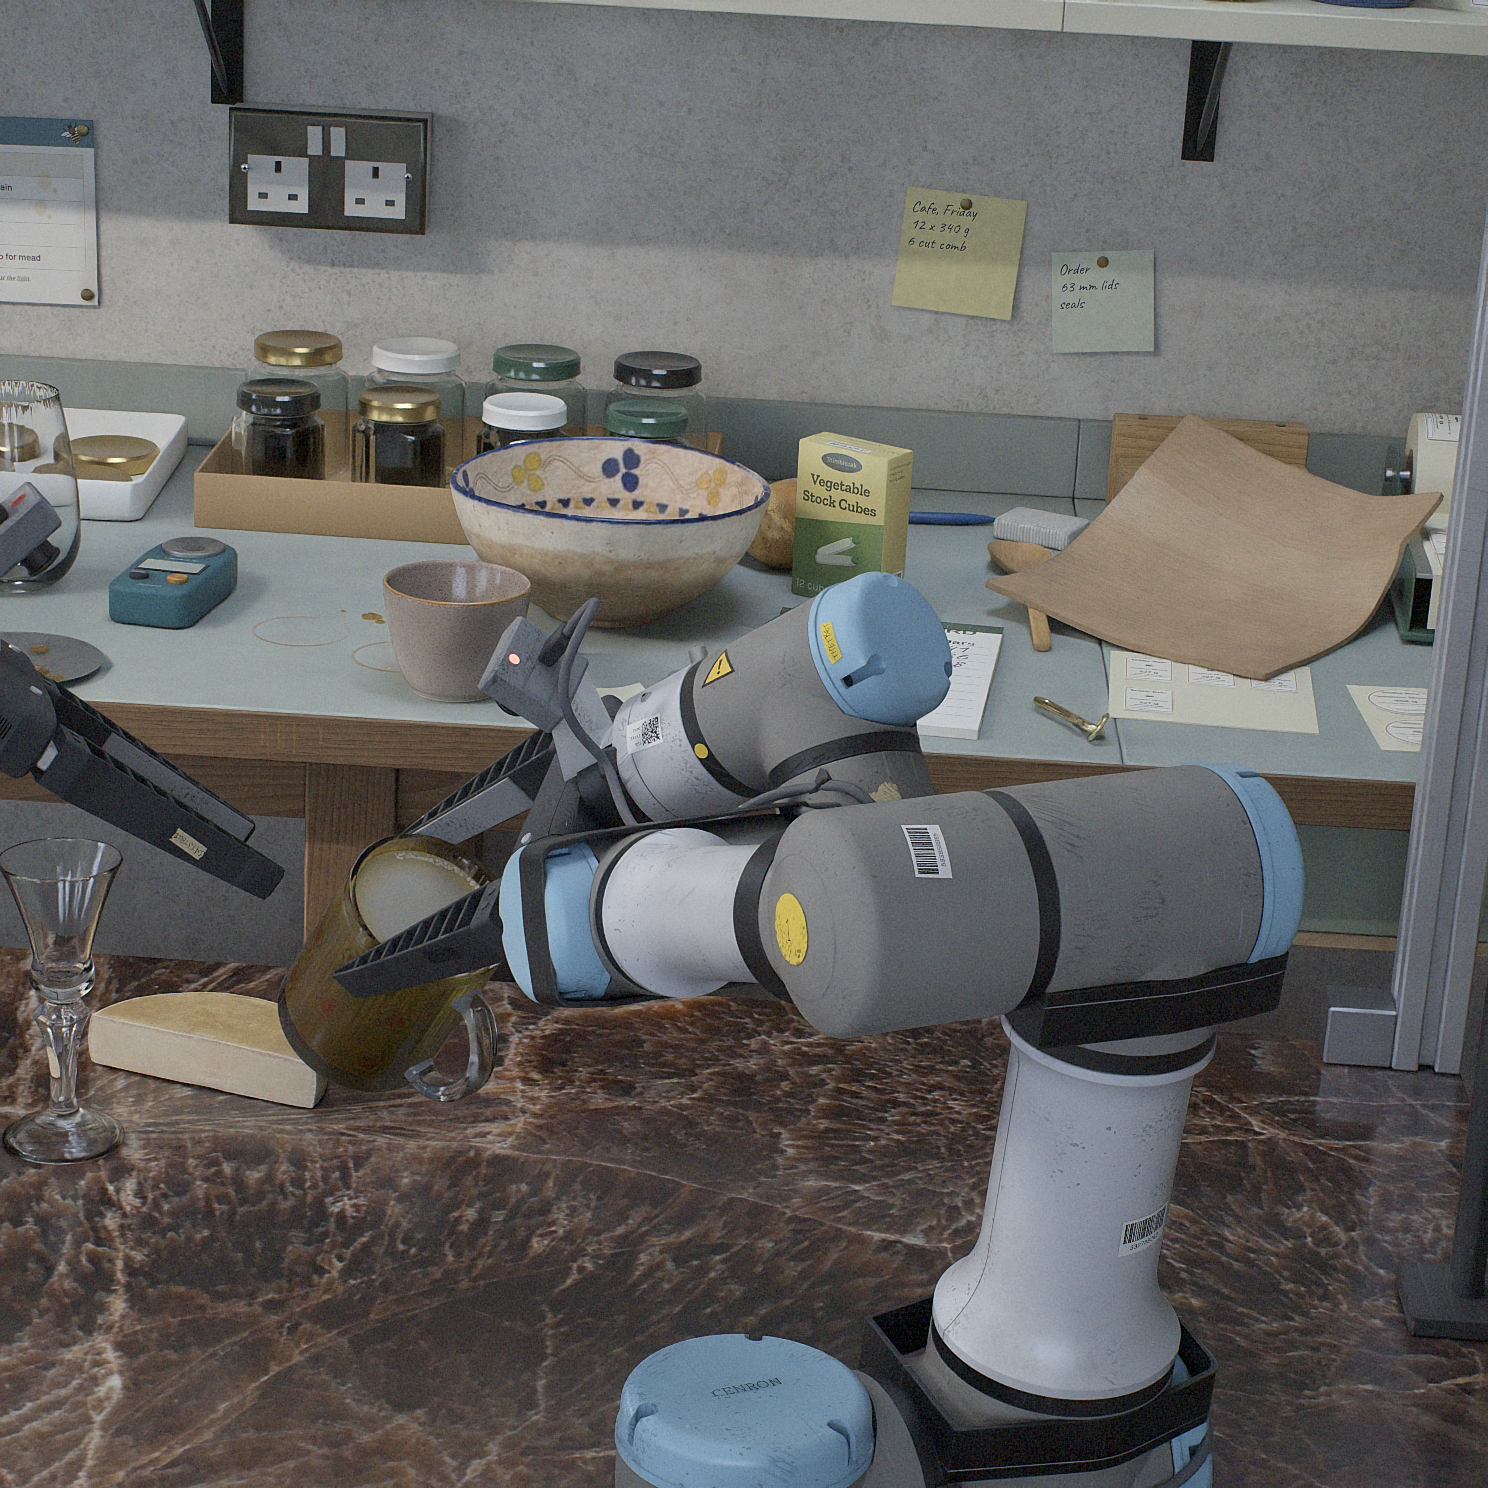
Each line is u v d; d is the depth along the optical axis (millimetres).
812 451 2357
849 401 2670
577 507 2398
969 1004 1139
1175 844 1159
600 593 2246
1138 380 2656
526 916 1320
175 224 2645
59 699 1543
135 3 2592
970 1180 1877
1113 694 2222
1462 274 2619
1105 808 1159
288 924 2830
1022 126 2595
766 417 2658
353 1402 1626
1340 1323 1747
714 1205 1834
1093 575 2420
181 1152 1860
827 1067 2004
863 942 1111
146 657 2196
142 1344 1666
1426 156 2590
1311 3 2380
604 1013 2059
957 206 2614
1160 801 1168
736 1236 1802
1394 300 2627
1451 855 2004
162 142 2625
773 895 1150
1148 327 2637
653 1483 1204
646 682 2200
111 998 2043
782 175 2615
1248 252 2619
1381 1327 1746
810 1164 1885
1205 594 2411
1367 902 2169
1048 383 2659
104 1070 1950
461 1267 1755
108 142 2627
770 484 2453
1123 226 2617
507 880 1337
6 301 2670
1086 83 2582
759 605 2367
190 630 2252
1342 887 2166
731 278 2642
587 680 1465
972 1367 1242
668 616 2333
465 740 2112
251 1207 1804
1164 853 1156
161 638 2233
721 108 2600
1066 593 2381
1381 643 2359
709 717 1413
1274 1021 2825
